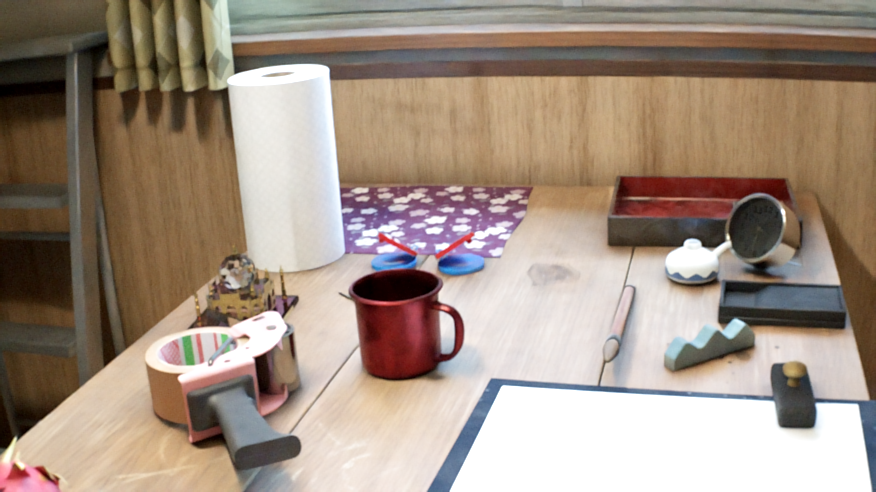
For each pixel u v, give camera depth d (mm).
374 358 940
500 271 1189
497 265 1209
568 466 771
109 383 968
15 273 1887
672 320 1023
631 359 947
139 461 823
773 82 1386
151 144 1700
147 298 1812
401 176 1594
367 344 940
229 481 788
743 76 1394
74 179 1603
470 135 1541
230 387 842
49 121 1745
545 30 1436
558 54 1464
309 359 996
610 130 1478
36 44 1573
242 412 806
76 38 1578
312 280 1203
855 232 1422
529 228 1330
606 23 1477
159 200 1733
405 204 1467
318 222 1227
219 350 867
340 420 875
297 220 1213
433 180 1582
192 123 1664
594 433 815
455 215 1400
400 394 914
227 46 1542
